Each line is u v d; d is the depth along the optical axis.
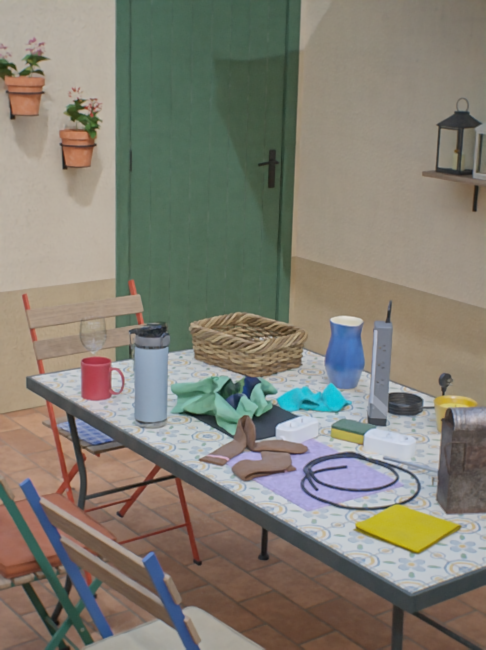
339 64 5.420
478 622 3.395
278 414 2.891
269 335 3.405
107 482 4.348
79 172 5.024
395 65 5.124
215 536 3.912
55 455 4.596
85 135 4.773
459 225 4.941
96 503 4.151
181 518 4.046
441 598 2.044
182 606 3.439
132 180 5.197
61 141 4.939
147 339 2.713
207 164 5.423
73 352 3.604
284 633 3.302
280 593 3.538
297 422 2.725
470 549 2.181
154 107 5.180
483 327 4.907
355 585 3.597
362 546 2.180
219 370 3.257
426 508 2.361
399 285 5.289
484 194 4.805
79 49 4.892
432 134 4.998
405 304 5.274
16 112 4.633
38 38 4.770
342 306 5.633
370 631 3.327
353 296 5.558
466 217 4.903
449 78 4.877
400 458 2.628
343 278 5.599
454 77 4.853
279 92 5.581
